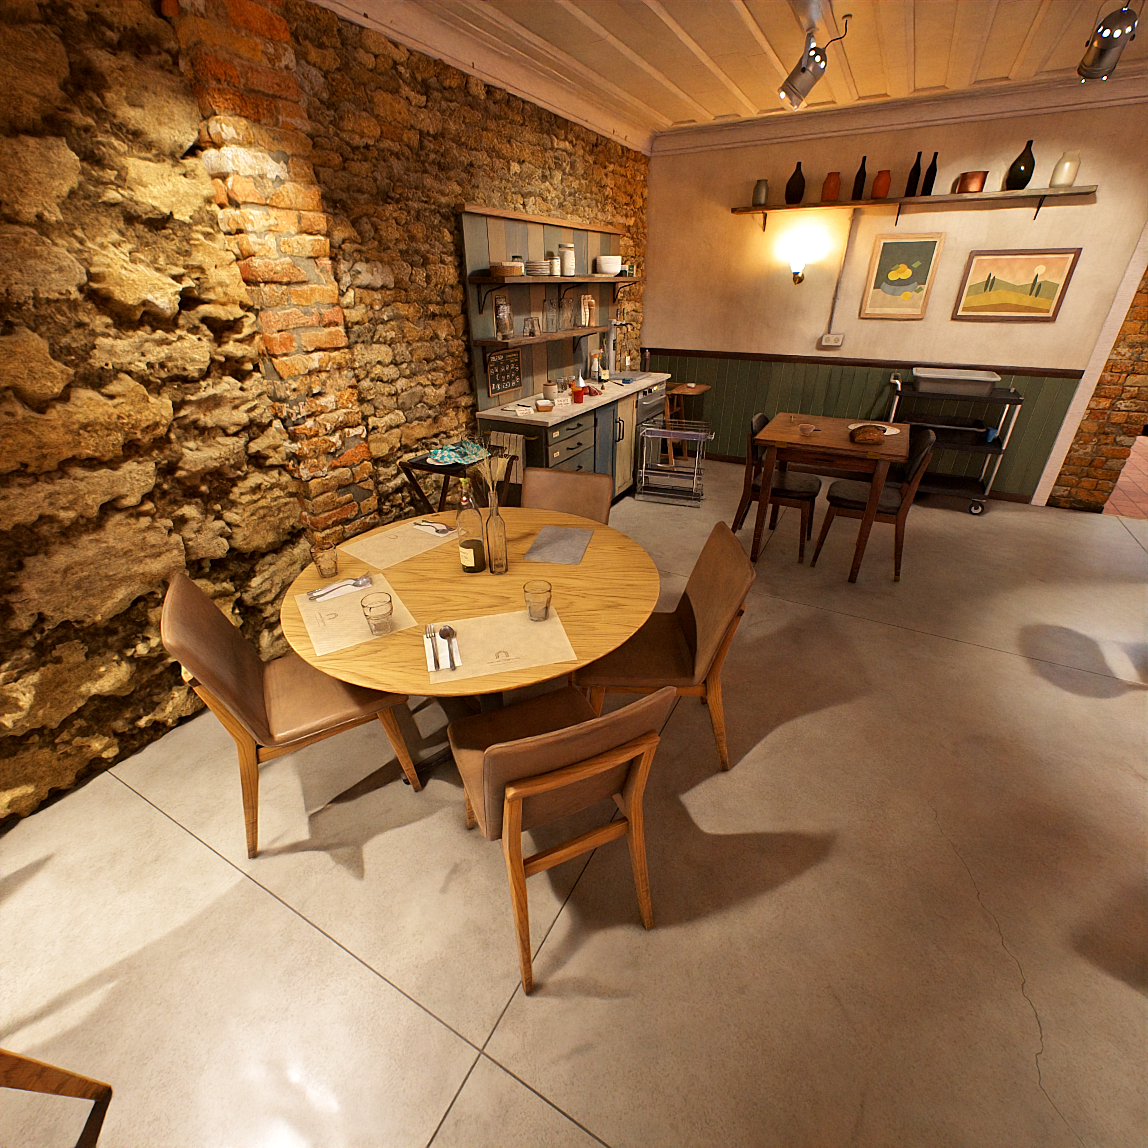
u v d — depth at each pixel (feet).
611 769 4.165
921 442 10.256
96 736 6.521
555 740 3.433
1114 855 5.633
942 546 12.137
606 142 13.208
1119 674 8.196
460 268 9.983
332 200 7.590
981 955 4.809
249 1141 3.794
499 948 4.882
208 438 6.989
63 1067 4.158
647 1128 3.841
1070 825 5.944
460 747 4.976
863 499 10.463
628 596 5.505
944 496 14.913
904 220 13.261
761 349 15.964
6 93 4.764
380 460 9.321
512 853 4.093
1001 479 14.444
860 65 10.338
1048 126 11.531
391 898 5.283
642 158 14.964
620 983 4.634
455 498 11.159
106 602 6.286
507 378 11.440
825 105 12.465
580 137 12.252
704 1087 4.034
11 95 4.787
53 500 5.689
